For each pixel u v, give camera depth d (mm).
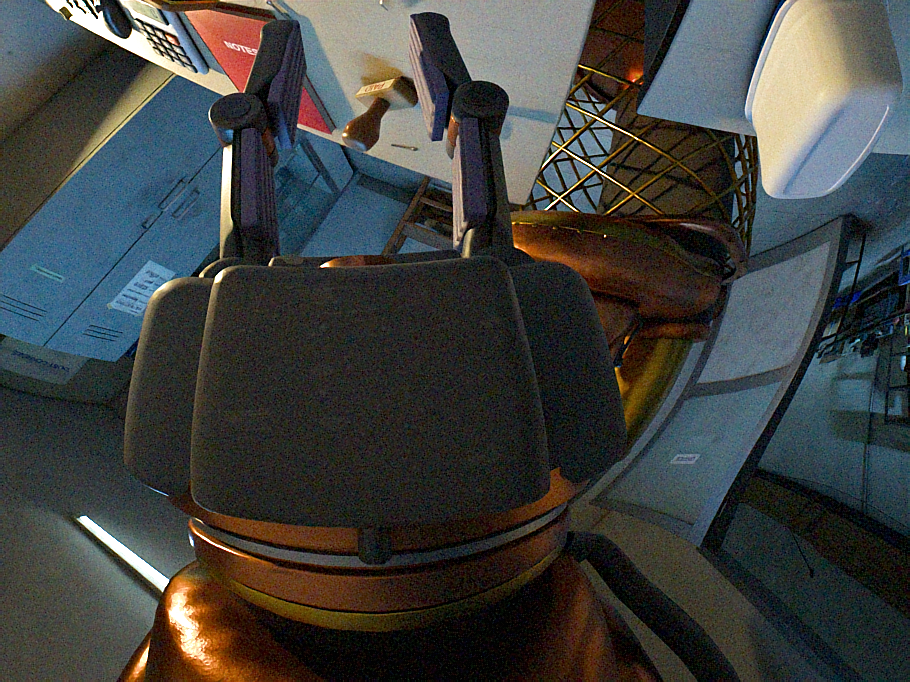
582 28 223
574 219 422
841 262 558
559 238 405
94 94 1261
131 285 1173
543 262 53
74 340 915
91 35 1414
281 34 135
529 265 53
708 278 341
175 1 319
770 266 1103
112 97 1235
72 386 1182
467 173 83
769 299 910
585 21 219
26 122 1188
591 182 1564
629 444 175
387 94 347
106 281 1070
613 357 279
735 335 927
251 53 445
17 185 955
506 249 64
